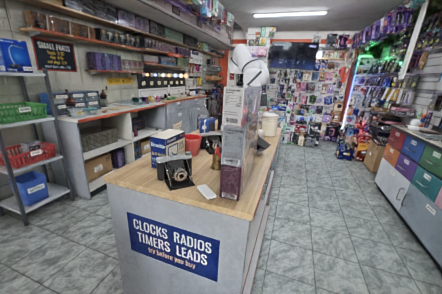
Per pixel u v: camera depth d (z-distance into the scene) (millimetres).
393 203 2237
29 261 1484
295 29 4752
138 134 3041
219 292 794
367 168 3406
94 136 2361
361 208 2304
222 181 698
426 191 1767
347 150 3662
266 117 1464
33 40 1957
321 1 3005
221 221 687
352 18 3717
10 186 1971
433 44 2470
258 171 936
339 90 5497
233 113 649
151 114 3382
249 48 4851
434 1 2383
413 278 1494
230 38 5310
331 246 1751
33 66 1994
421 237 1739
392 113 3017
